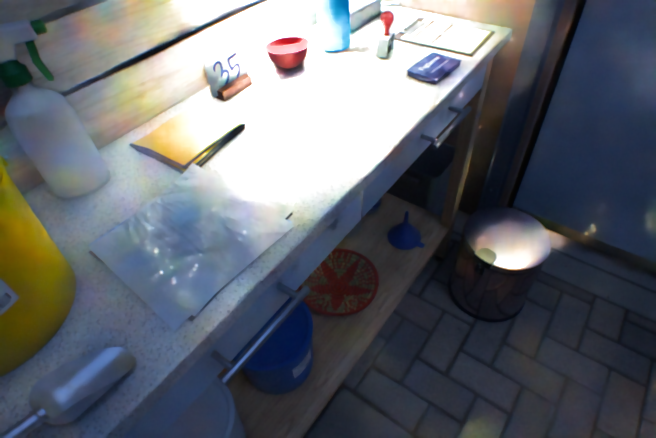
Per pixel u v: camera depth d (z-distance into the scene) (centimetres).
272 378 97.4
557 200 149.6
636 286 146.0
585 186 139.7
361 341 116.3
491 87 136.0
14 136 54.3
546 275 151.8
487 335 136.6
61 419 36.9
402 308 145.7
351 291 127.4
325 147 68.0
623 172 129.0
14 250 39.3
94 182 62.6
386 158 66.2
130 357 43.6
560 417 117.3
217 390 90.2
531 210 159.3
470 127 114.3
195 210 58.6
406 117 72.9
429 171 171.0
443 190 159.9
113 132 72.1
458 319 141.8
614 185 133.3
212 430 84.3
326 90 81.1
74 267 53.0
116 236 55.8
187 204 59.5
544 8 103.5
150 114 76.7
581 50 115.5
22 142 54.6
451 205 136.9
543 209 155.7
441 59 85.0
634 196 131.4
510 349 132.7
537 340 134.3
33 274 41.9
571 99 125.3
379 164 64.9
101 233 57.0
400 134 69.4
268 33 92.5
